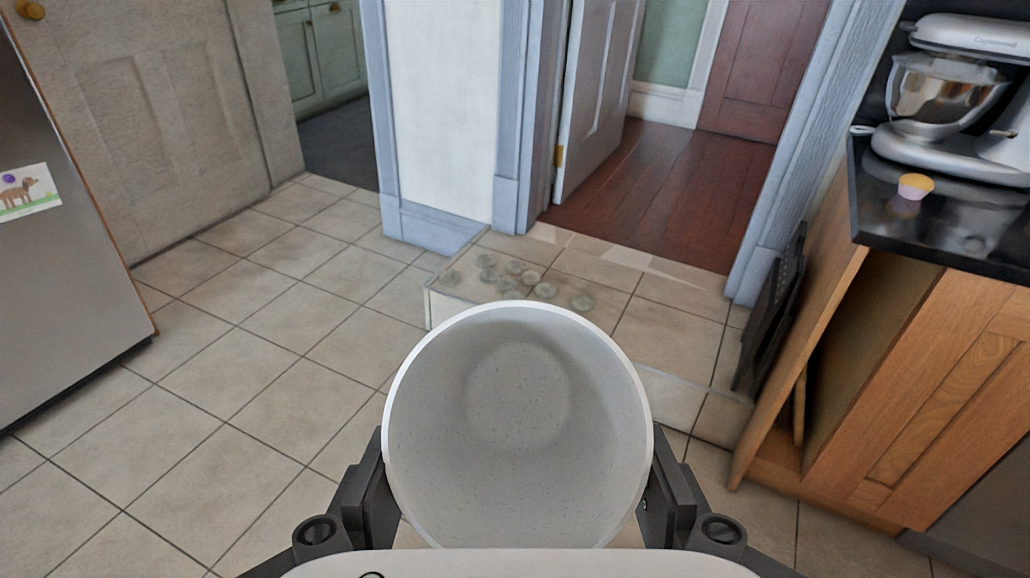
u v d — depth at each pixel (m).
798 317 1.380
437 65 1.973
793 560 1.405
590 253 2.128
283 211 2.705
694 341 1.741
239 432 1.638
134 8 1.977
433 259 2.431
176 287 2.180
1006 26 1.085
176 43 2.152
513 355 0.261
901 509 1.322
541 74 1.842
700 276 2.038
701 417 1.651
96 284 1.608
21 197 1.371
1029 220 1.065
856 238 1.019
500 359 0.261
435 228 2.398
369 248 2.476
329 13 3.528
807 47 2.822
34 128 1.351
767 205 1.701
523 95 1.868
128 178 2.159
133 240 2.242
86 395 1.721
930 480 1.241
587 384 0.233
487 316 0.177
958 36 1.118
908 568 1.404
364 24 1.995
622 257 2.116
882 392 1.178
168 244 2.391
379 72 2.086
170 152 2.269
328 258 2.396
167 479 1.502
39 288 1.473
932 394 1.136
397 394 0.158
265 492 1.485
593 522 0.163
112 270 1.639
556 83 2.033
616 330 1.765
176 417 1.671
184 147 2.319
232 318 2.048
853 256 1.051
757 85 3.031
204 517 1.420
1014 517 1.198
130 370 1.817
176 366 1.839
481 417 0.258
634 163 2.848
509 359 0.261
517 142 1.970
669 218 2.388
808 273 1.448
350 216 2.698
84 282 1.575
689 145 3.090
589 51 2.159
